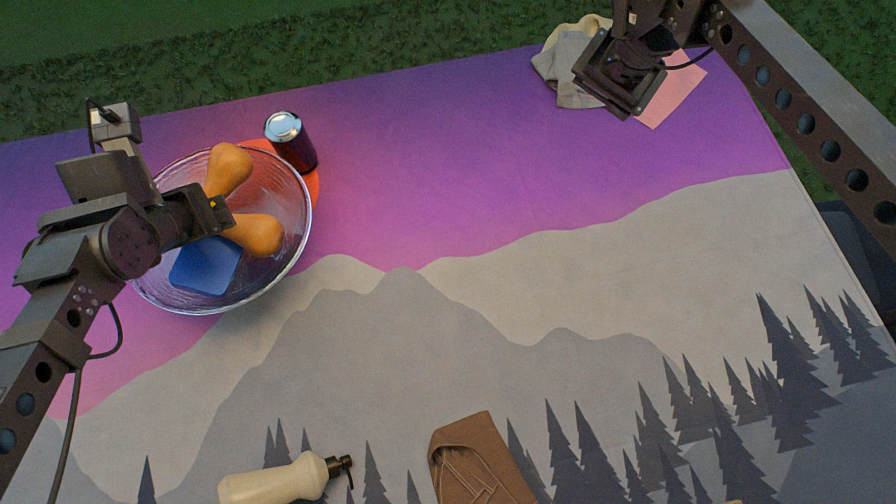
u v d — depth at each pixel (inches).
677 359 29.68
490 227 33.30
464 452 27.36
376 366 29.75
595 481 27.13
